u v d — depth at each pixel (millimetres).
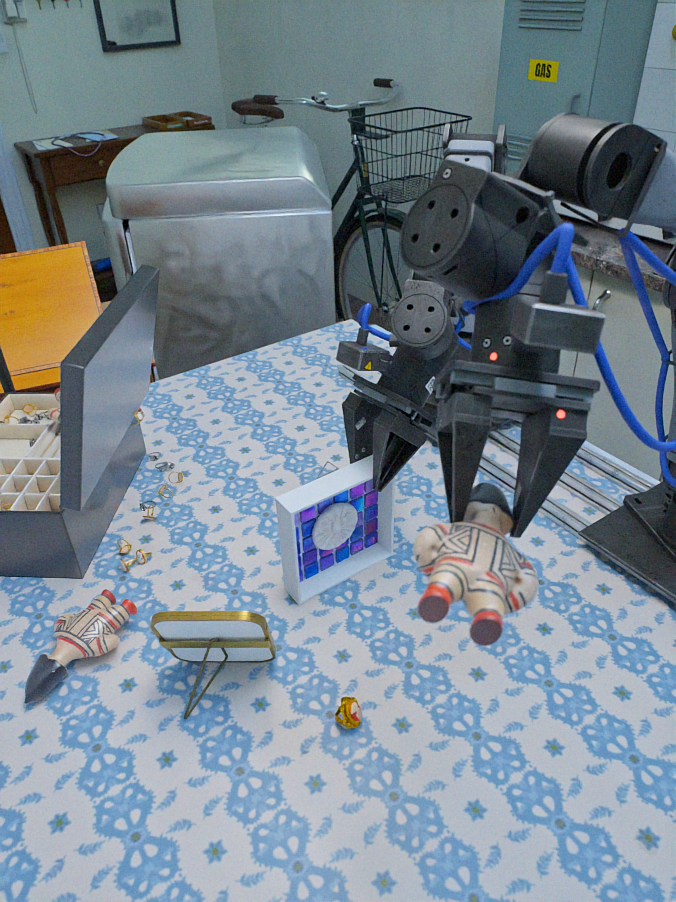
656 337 645
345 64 2857
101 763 692
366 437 841
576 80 1838
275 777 675
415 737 706
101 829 639
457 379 458
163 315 2043
